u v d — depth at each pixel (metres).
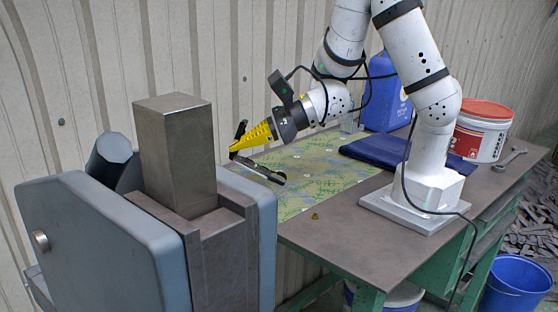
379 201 0.983
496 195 1.077
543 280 1.855
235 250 0.329
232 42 1.031
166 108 0.271
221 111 1.091
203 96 1.029
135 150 0.427
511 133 3.352
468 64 2.124
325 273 1.962
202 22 0.929
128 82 0.870
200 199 0.318
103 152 0.366
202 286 0.319
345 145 1.219
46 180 0.365
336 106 0.905
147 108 0.272
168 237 0.280
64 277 0.472
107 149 0.368
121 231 0.290
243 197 0.327
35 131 0.774
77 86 0.794
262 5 1.026
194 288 0.314
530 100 3.359
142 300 0.322
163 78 0.926
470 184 1.121
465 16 1.850
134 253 0.291
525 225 2.150
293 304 1.731
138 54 0.856
